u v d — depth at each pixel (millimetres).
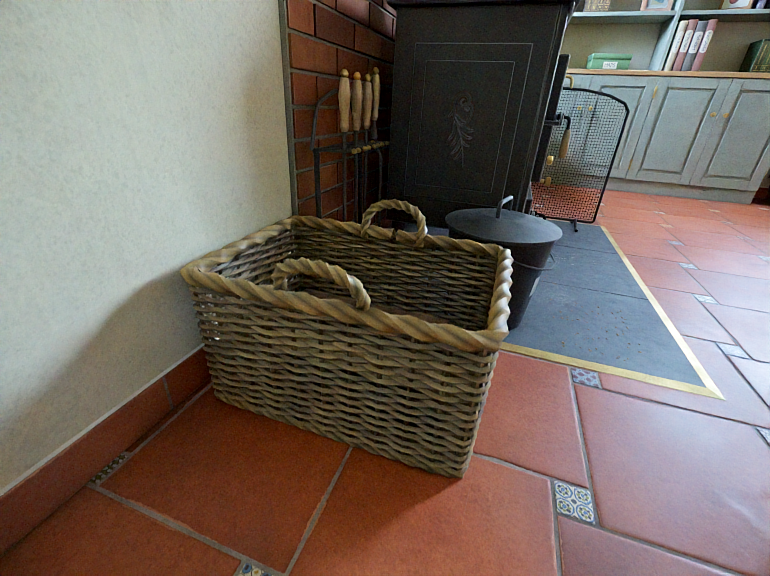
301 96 813
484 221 838
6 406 417
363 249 820
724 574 458
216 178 651
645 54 2579
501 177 1036
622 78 2431
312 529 483
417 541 476
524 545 478
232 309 553
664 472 585
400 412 601
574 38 2672
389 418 550
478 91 965
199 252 646
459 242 733
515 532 492
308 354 546
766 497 554
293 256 858
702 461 607
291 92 787
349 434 593
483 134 1003
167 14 509
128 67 473
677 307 1095
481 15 903
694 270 1368
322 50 857
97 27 431
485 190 1062
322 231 842
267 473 552
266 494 523
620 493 550
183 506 502
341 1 898
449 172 1075
